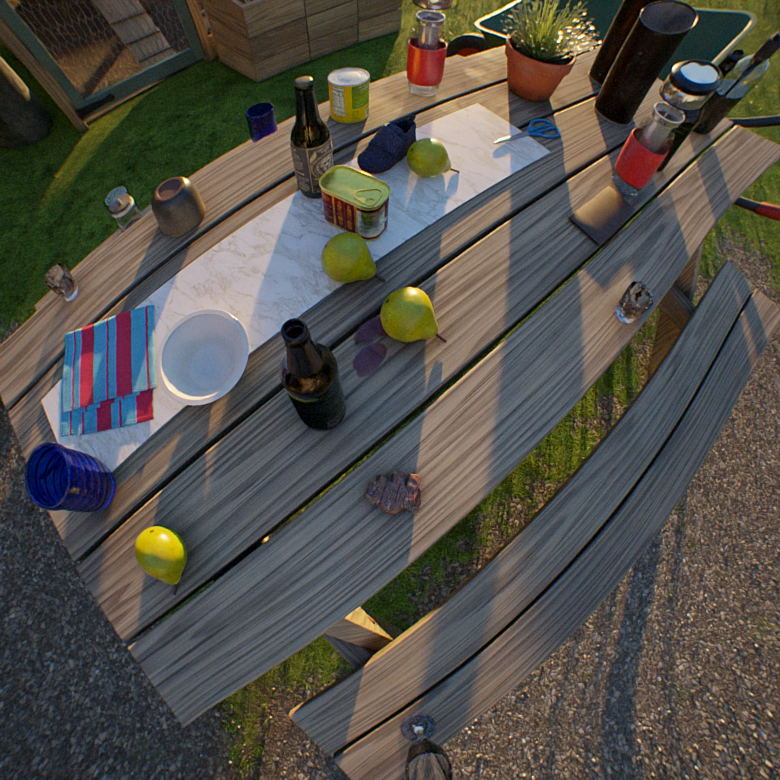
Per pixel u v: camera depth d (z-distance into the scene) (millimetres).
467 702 702
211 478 549
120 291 636
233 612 494
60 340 608
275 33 1699
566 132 782
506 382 596
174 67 1920
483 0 2355
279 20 1650
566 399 590
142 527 523
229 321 563
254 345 604
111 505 529
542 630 752
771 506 1252
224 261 649
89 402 568
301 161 601
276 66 1892
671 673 1076
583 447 1330
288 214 678
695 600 1150
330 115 769
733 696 1060
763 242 1673
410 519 538
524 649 739
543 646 740
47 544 1174
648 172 643
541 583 785
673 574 1184
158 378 536
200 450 567
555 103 821
